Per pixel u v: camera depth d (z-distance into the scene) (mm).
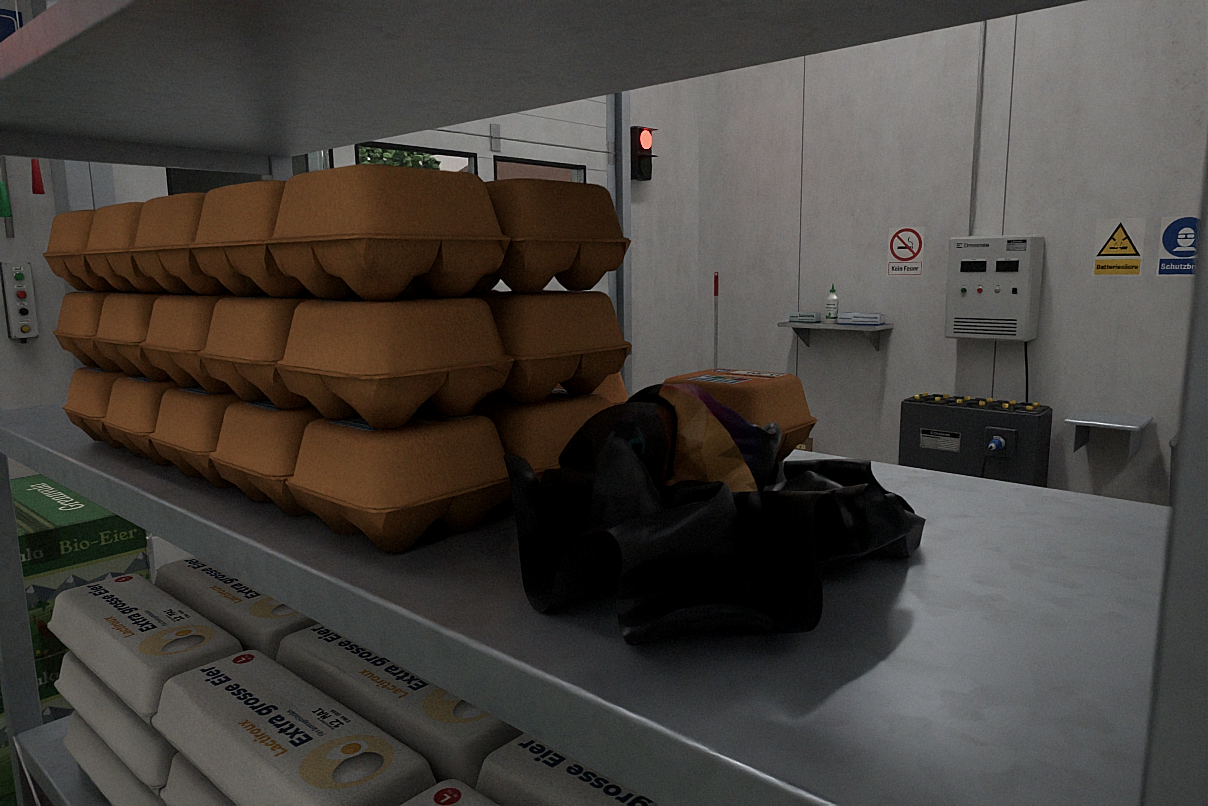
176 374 609
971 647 339
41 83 707
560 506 452
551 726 323
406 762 586
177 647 770
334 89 748
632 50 626
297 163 6393
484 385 477
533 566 394
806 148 4894
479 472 475
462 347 459
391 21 543
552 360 509
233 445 537
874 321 4560
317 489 463
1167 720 180
